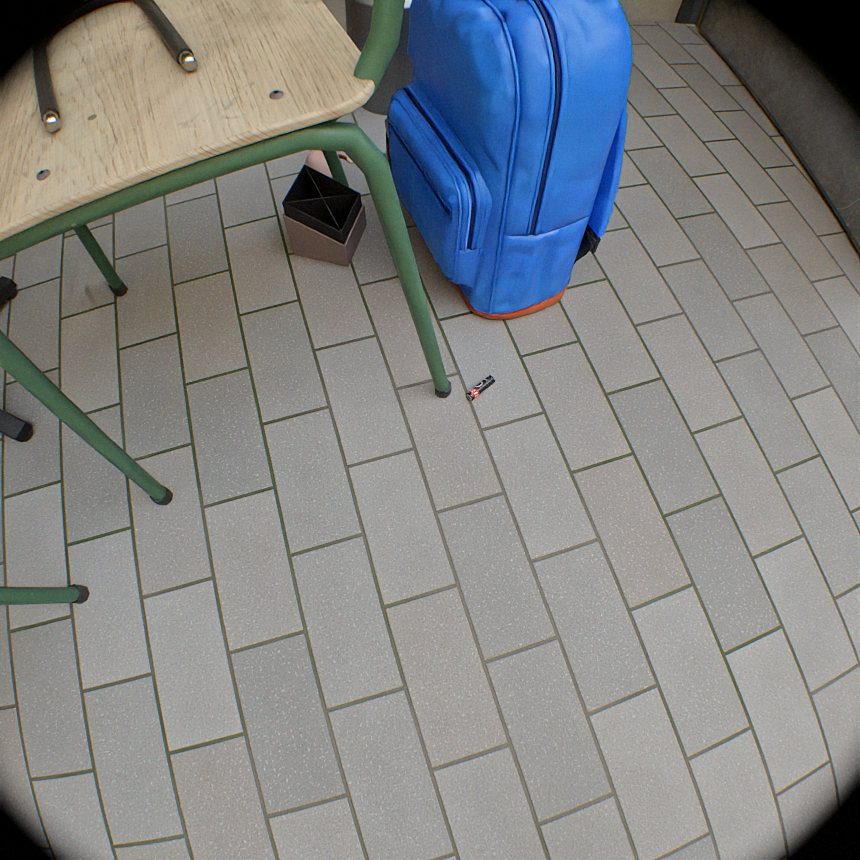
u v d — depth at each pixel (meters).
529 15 0.408
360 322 0.775
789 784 0.535
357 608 0.617
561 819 0.530
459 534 0.654
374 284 0.803
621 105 0.483
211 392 0.726
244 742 0.557
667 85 1.043
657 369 0.752
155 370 0.739
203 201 0.872
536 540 0.652
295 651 0.597
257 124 0.284
